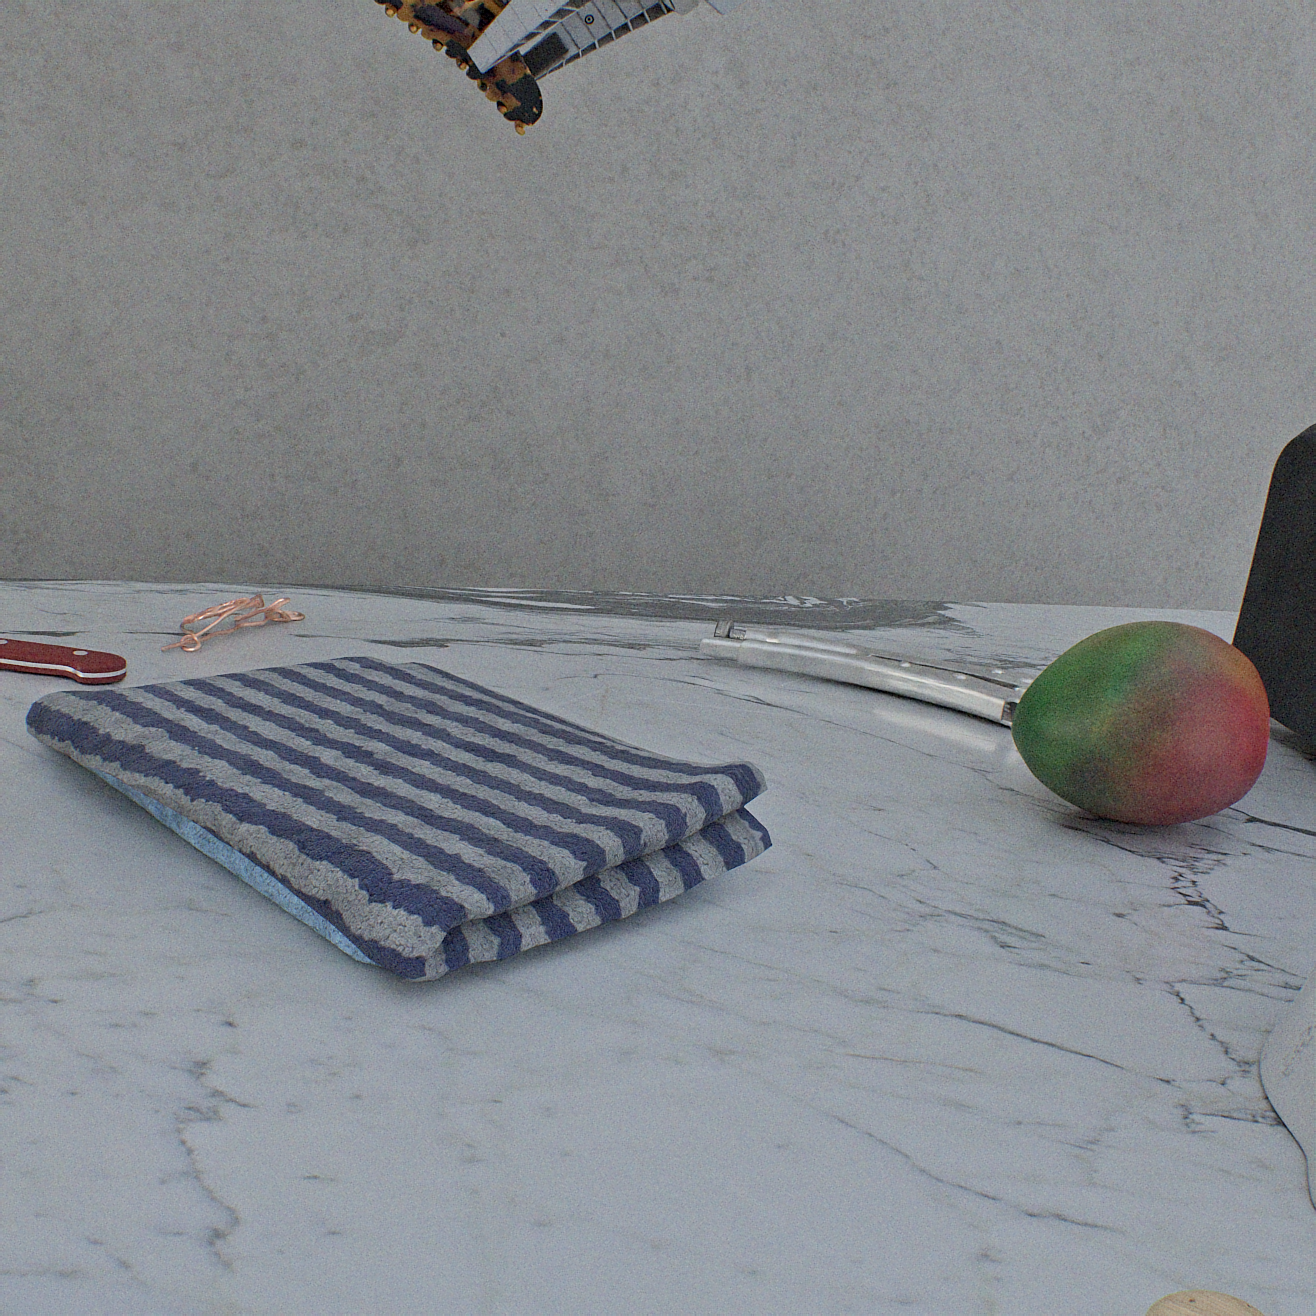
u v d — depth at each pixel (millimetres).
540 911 408
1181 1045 395
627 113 1000
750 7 1015
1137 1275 286
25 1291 238
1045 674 572
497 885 389
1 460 878
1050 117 1159
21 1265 245
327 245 935
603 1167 313
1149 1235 302
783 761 618
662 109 1010
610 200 1014
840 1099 353
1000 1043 390
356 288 953
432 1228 282
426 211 958
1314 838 591
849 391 1147
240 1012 357
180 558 952
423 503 1019
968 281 1168
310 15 883
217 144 883
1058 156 1173
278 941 399
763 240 1076
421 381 992
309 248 931
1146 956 456
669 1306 267
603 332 1041
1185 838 575
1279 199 1304
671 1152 322
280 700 513
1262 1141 344
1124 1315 272
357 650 708
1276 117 1275
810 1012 398
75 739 472
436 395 1000
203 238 897
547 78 967
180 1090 317
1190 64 1210
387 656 704
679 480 1103
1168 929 480
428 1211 288
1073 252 1208
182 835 451
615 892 428
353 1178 295
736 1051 372
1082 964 446
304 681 539
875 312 1137
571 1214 294
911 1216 305
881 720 697
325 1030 355
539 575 1074
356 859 388
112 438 908
